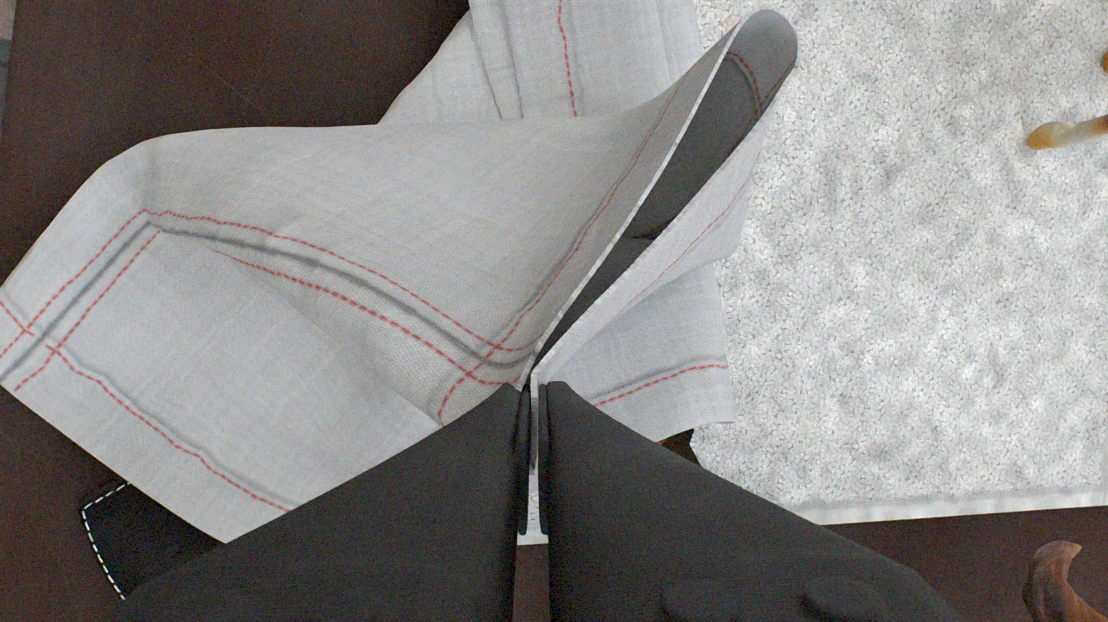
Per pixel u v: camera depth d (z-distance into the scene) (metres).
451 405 0.114
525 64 0.222
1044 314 0.289
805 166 0.261
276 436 0.233
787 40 0.185
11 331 0.208
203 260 0.225
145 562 0.228
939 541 0.297
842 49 0.258
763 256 0.262
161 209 0.188
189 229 0.172
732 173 0.150
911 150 0.269
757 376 0.267
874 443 0.281
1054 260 0.287
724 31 0.249
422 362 0.121
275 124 0.227
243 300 0.228
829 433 0.276
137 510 0.226
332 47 0.228
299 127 0.207
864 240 0.269
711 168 0.216
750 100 0.198
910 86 0.266
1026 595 0.261
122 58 0.217
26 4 0.210
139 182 0.211
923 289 0.277
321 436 0.229
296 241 0.150
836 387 0.274
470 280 0.150
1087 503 0.305
